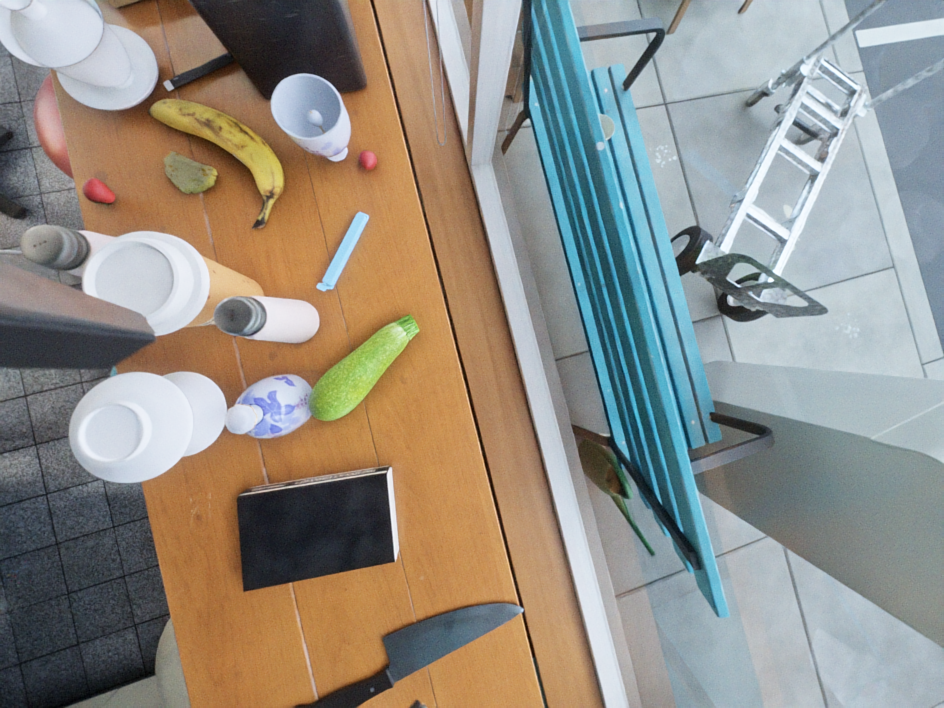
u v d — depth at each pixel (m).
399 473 0.371
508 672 0.374
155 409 0.269
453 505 0.376
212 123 0.330
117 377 0.274
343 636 0.354
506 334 0.756
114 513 1.124
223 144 0.336
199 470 0.345
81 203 0.344
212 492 0.345
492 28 0.415
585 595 0.720
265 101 0.374
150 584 1.126
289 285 0.367
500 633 0.375
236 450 0.350
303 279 0.369
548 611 0.733
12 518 1.085
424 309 0.385
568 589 0.742
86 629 1.094
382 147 0.389
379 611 0.360
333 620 0.353
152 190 0.354
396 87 0.755
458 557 0.374
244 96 0.372
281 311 0.295
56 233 0.245
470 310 0.749
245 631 0.342
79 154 0.347
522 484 0.742
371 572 0.361
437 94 0.767
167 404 0.274
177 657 0.563
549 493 0.749
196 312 0.258
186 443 0.279
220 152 0.365
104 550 1.114
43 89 0.586
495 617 0.371
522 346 0.733
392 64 0.757
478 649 0.371
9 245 1.128
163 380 0.279
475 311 0.750
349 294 0.375
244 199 0.366
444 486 0.376
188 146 0.361
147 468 0.269
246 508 0.329
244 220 0.364
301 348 0.365
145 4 0.364
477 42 0.440
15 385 1.107
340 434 0.365
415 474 0.373
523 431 0.749
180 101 0.332
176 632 0.334
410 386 0.378
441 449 0.378
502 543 0.381
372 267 0.380
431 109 0.763
